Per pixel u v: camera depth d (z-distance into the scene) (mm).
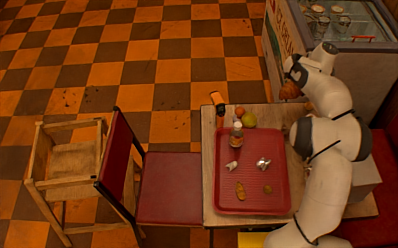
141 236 1836
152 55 2896
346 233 1379
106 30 3185
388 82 1768
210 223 1155
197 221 1449
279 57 2180
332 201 717
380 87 1804
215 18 3217
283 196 1201
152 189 1559
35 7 3605
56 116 2496
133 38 3072
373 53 1592
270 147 1345
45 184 1337
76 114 2498
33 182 1325
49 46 3083
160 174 1610
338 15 2084
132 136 1536
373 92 1841
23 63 2945
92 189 1513
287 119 1437
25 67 2904
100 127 1521
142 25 3201
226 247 1809
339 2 2325
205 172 1289
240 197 1200
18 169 2195
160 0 3490
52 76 2797
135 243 1846
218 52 2879
